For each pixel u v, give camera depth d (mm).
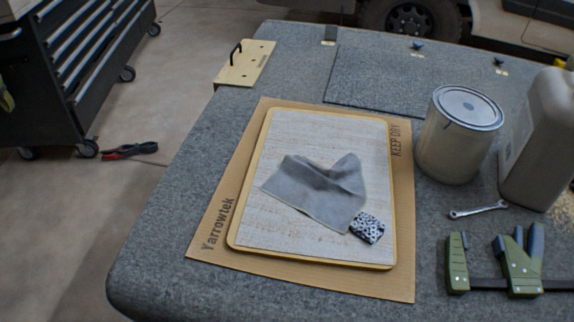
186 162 765
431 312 517
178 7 3676
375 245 591
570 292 515
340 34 1247
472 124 613
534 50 3126
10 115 1584
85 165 1878
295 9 3553
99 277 1384
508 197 670
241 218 637
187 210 670
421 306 525
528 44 2142
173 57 2783
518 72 1101
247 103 923
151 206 675
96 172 1838
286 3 2423
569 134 518
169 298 541
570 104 500
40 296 1293
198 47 2904
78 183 1777
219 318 525
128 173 1834
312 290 553
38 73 1430
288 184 692
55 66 1478
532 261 542
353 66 1062
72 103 1608
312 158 746
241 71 1028
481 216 653
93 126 2136
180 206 676
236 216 641
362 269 573
